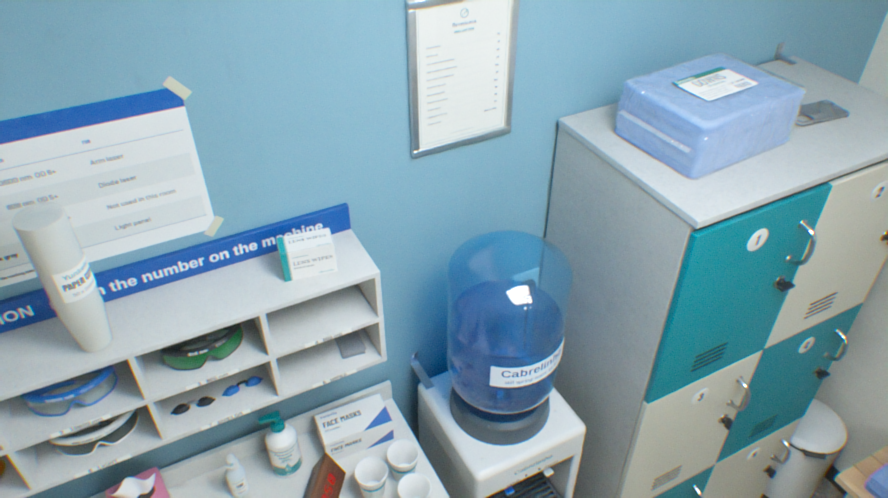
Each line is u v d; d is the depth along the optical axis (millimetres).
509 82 1450
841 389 2492
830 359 1942
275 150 1297
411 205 1534
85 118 1104
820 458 2332
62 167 1130
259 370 1490
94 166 1154
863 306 2311
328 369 1492
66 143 1112
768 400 1958
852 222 1564
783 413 2081
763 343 1714
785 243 1469
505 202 1670
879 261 1766
